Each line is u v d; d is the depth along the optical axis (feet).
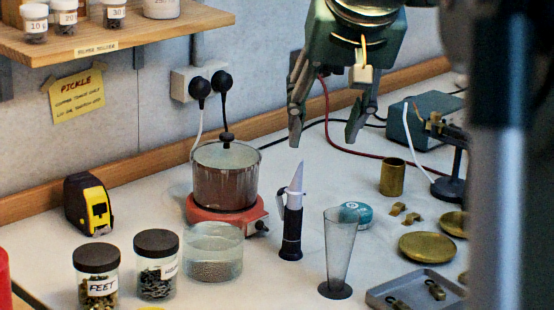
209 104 5.624
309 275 4.364
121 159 5.177
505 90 0.755
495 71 0.759
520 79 0.761
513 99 0.756
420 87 7.074
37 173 4.825
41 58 3.887
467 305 0.777
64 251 4.467
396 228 4.858
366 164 5.633
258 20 5.701
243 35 5.645
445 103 6.006
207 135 5.587
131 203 4.986
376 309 4.093
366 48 3.307
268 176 5.400
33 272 4.272
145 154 5.260
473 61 0.770
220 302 4.108
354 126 3.806
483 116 0.763
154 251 3.941
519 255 0.767
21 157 4.715
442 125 5.206
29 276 4.238
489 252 0.760
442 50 7.452
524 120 0.764
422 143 5.804
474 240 0.769
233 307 4.075
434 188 5.240
